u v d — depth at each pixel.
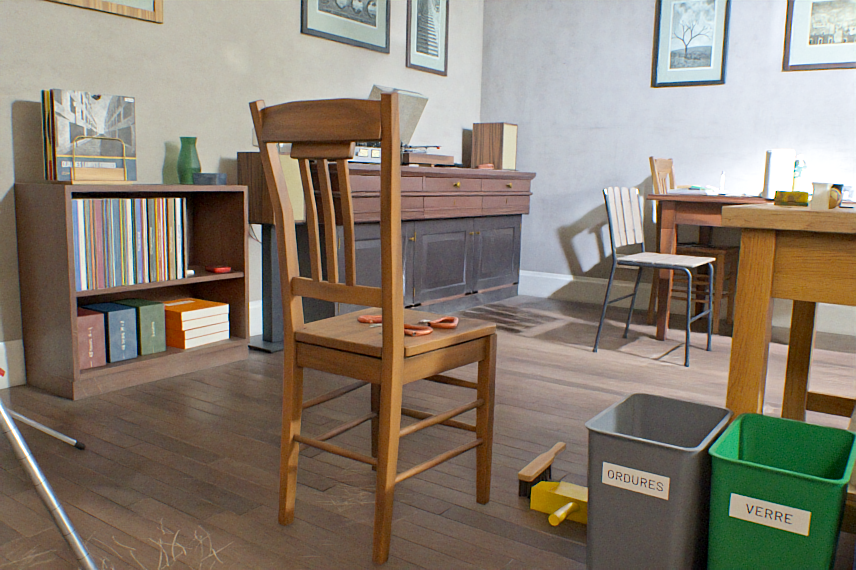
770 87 4.103
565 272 4.958
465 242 4.439
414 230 3.987
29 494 1.777
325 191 1.469
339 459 2.066
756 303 1.438
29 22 2.585
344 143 1.403
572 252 4.912
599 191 4.756
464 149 5.080
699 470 1.253
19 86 2.583
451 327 1.665
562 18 4.768
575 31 4.727
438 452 2.138
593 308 4.653
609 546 1.322
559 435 2.305
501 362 3.216
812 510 1.112
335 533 1.636
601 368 3.153
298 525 1.667
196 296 3.297
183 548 1.546
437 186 4.024
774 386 2.925
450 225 4.274
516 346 3.533
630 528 1.293
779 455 1.387
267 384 2.786
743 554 1.183
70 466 1.956
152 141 3.057
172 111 3.122
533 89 4.943
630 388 2.854
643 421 1.536
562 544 1.609
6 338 2.641
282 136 1.468
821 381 3.015
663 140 4.483
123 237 2.629
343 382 2.841
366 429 2.318
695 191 3.657
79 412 2.398
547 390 2.801
